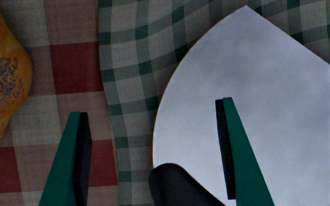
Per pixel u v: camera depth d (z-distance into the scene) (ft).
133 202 1.363
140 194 1.359
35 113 1.302
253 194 0.583
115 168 1.344
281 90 1.278
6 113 1.226
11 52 1.204
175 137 1.284
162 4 1.229
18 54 1.207
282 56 1.258
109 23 1.242
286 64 1.264
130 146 1.329
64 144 0.654
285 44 1.252
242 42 1.242
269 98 1.281
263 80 1.268
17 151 1.322
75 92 1.296
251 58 1.253
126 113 1.305
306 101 1.290
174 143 1.288
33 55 1.270
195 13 1.259
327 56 1.304
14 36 1.232
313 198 1.355
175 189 1.299
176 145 1.289
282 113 1.293
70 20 1.256
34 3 1.242
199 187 1.313
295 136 1.310
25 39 1.260
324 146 1.323
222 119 0.688
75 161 0.639
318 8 1.277
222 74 1.256
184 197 1.305
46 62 1.275
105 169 1.344
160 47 1.264
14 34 1.256
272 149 1.313
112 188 1.356
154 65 1.278
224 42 1.238
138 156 1.336
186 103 1.266
